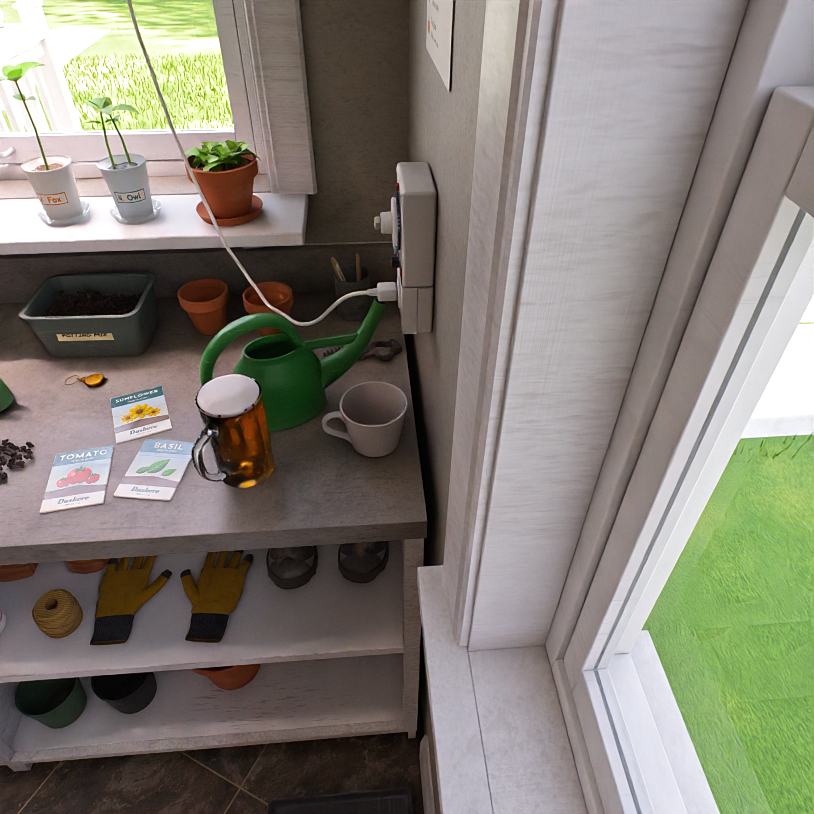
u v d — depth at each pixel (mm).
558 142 305
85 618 1167
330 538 849
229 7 1030
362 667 1490
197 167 1020
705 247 322
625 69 285
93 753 1338
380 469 912
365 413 963
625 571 461
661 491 399
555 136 303
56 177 985
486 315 394
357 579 1207
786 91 262
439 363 791
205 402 792
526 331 381
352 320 1198
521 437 444
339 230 1215
